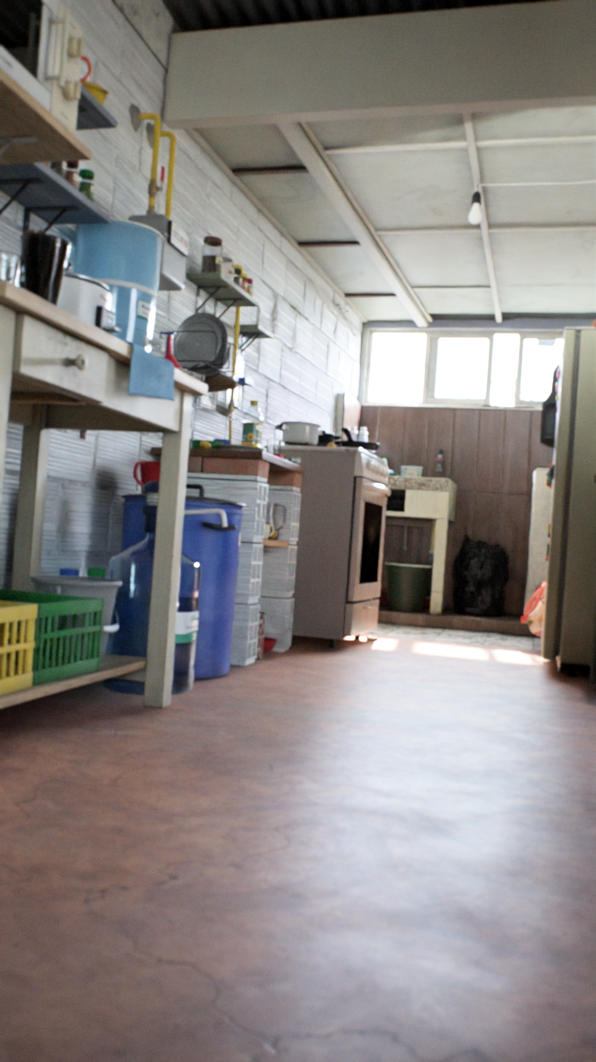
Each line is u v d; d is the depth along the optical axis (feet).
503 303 17.786
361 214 13.388
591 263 14.952
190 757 5.948
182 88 10.378
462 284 16.671
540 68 9.321
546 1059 2.644
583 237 13.779
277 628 11.824
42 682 6.089
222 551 9.220
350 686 9.363
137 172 9.949
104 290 6.950
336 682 9.568
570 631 11.295
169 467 7.538
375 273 16.359
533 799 5.497
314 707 8.041
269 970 3.081
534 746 7.040
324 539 12.675
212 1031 2.676
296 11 10.268
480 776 5.975
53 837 4.236
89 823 4.476
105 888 3.680
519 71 9.376
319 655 11.741
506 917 3.677
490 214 13.115
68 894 3.593
